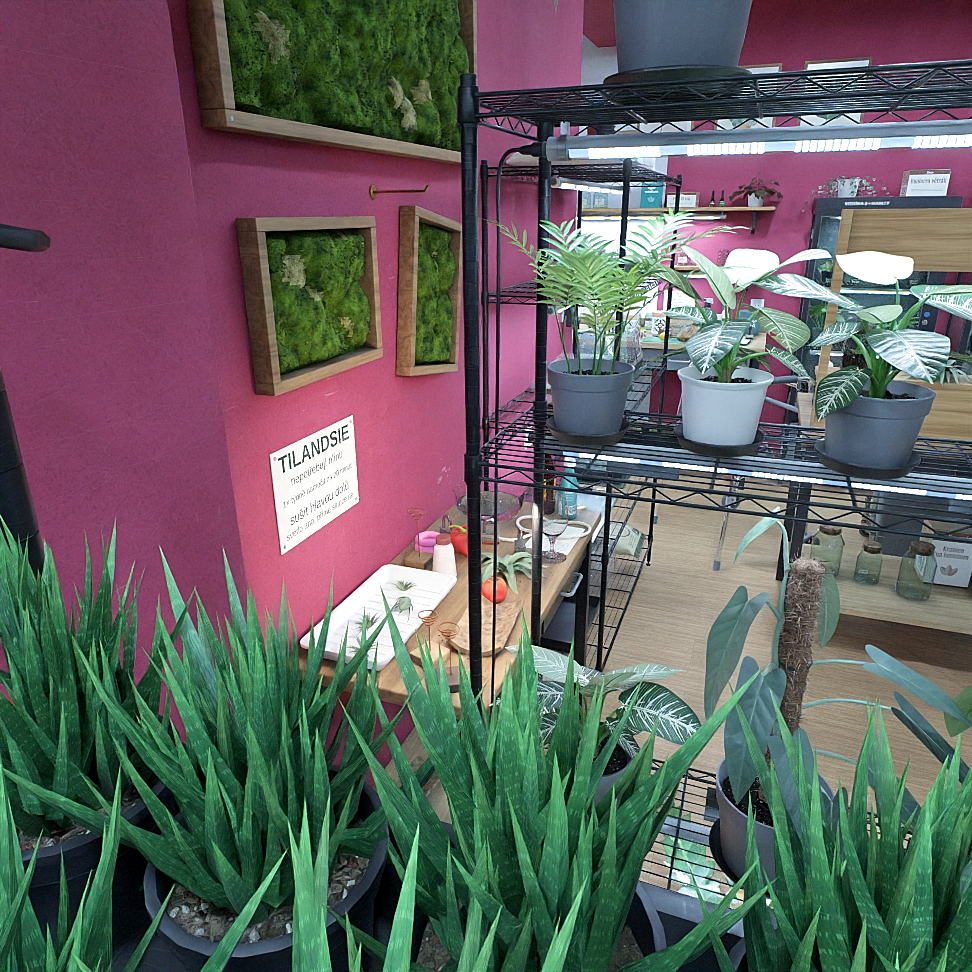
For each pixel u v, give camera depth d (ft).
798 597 3.227
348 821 0.582
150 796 0.496
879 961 0.389
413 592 5.637
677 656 9.332
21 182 2.331
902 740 7.828
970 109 13.186
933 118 13.421
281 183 4.251
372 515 5.789
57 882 0.590
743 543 3.546
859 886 0.365
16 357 2.384
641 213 15.770
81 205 2.541
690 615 10.277
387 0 4.891
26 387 2.429
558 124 3.504
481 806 0.409
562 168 7.088
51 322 2.486
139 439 2.905
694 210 14.795
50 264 2.458
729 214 15.159
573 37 9.409
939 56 13.100
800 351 14.199
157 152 2.822
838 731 7.969
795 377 10.952
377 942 0.418
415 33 5.237
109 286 2.688
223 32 3.465
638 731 4.135
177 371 3.053
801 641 3.292
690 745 0.457
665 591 10.931
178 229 2.967
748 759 3.130
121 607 0.651
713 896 4.338
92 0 2.489
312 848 0.563
